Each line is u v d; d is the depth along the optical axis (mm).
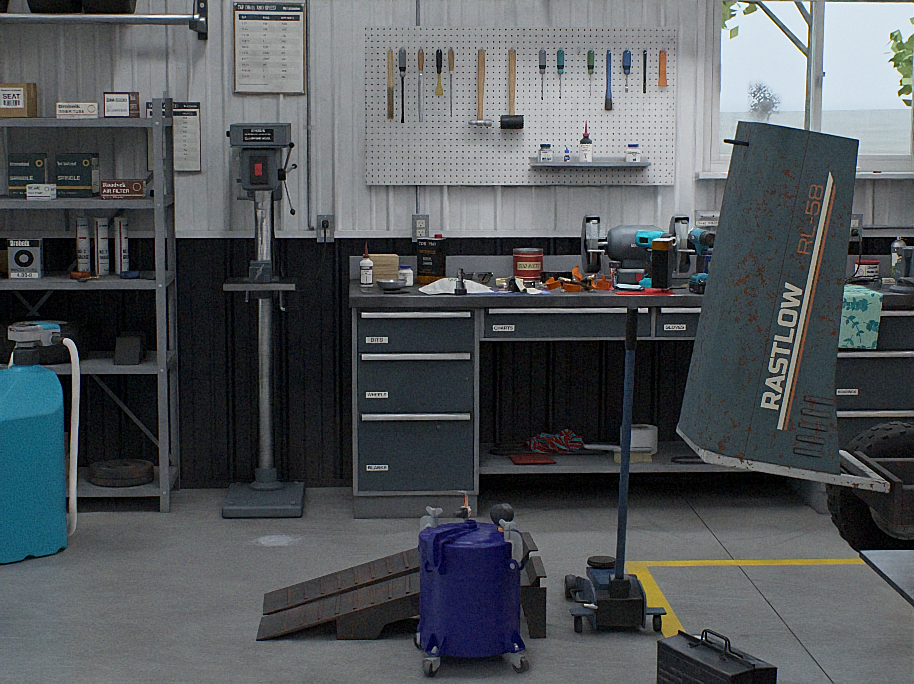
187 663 5323
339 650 5452
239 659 5362
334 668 5281
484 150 7549
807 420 4271
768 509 7334
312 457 7723
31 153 7323
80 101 7466
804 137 4180
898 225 7696
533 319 7055
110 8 7030
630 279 7383
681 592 6102
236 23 7437
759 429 4268
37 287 7097
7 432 6378
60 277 7257
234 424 7678
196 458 7693
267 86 7478
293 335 7648
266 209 7301
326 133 7542
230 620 5761
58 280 7140
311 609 5703
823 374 4258
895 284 7465
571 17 7531
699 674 4869
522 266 7486
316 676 5207
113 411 7649
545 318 7057
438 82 7476
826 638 5587
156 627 5683
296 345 7655
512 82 7481
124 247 7378
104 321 7594
